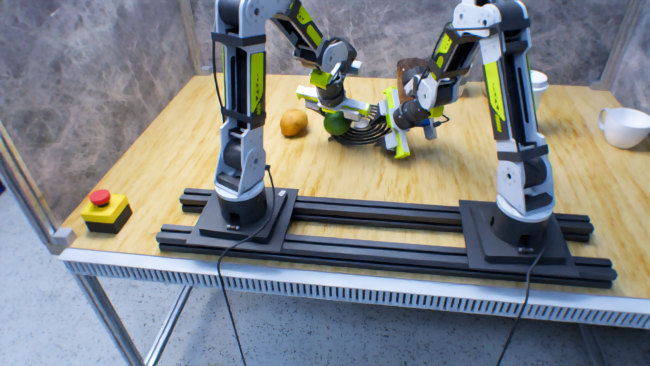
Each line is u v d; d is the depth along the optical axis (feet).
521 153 2.282
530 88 2.366
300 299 5.637
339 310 5.487
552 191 2.400
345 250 2.611
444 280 2.576
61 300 5.701
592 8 4.100
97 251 2.845
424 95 3.065
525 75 2.352
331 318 5.396
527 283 2.316
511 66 2.424
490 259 2.477
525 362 4.863
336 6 4.422
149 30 4.017
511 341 5.077
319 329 5.276
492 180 3.330
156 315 5.487
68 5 2.966
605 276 2.424
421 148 3.706
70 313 5.534
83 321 5.435
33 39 2.688
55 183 2.961
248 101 2.388
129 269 2.765
